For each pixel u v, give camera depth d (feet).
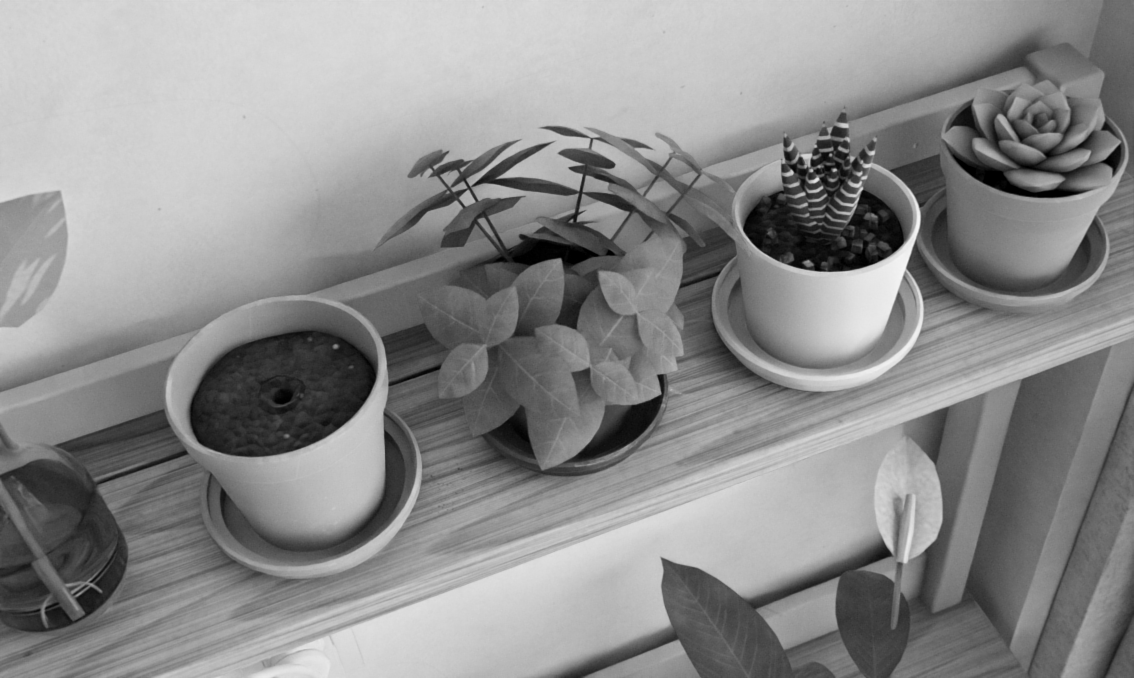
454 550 1.927
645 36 2.079
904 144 2.315
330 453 1.735
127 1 1.731
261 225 2.055
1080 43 2.459
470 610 2.996
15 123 1.789
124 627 1.883
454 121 2.055
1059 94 2.046
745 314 2.143
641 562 3.124
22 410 1.996
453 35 1.949
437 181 2.123
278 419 1.808
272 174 1.998
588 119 2.151
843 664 3.447
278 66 1.877
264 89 1.894
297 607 1.882
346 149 2.016
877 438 3.134
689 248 2.315
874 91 2.347
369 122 1.998
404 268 2.122
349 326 1.894
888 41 2.277
